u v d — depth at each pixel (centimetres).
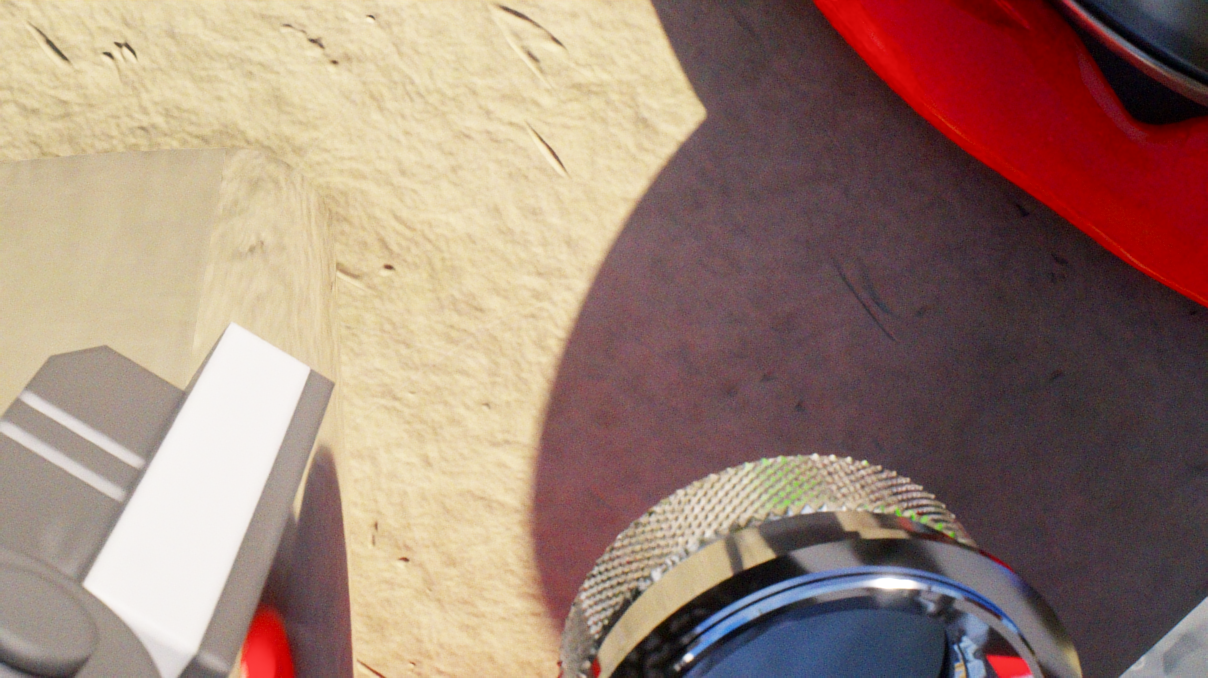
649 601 9.1
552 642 24.5
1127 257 21.8
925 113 21.4
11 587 6.3
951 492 23.7
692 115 22.6
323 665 11.2
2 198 21.0
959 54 20.8
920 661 9.8
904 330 23.1
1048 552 23.8
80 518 8.3
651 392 23.5
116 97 23.0
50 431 8.9
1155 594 23.9
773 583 8.5
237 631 7.3
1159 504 23.5
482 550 24.2
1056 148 21.1
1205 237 21.4
